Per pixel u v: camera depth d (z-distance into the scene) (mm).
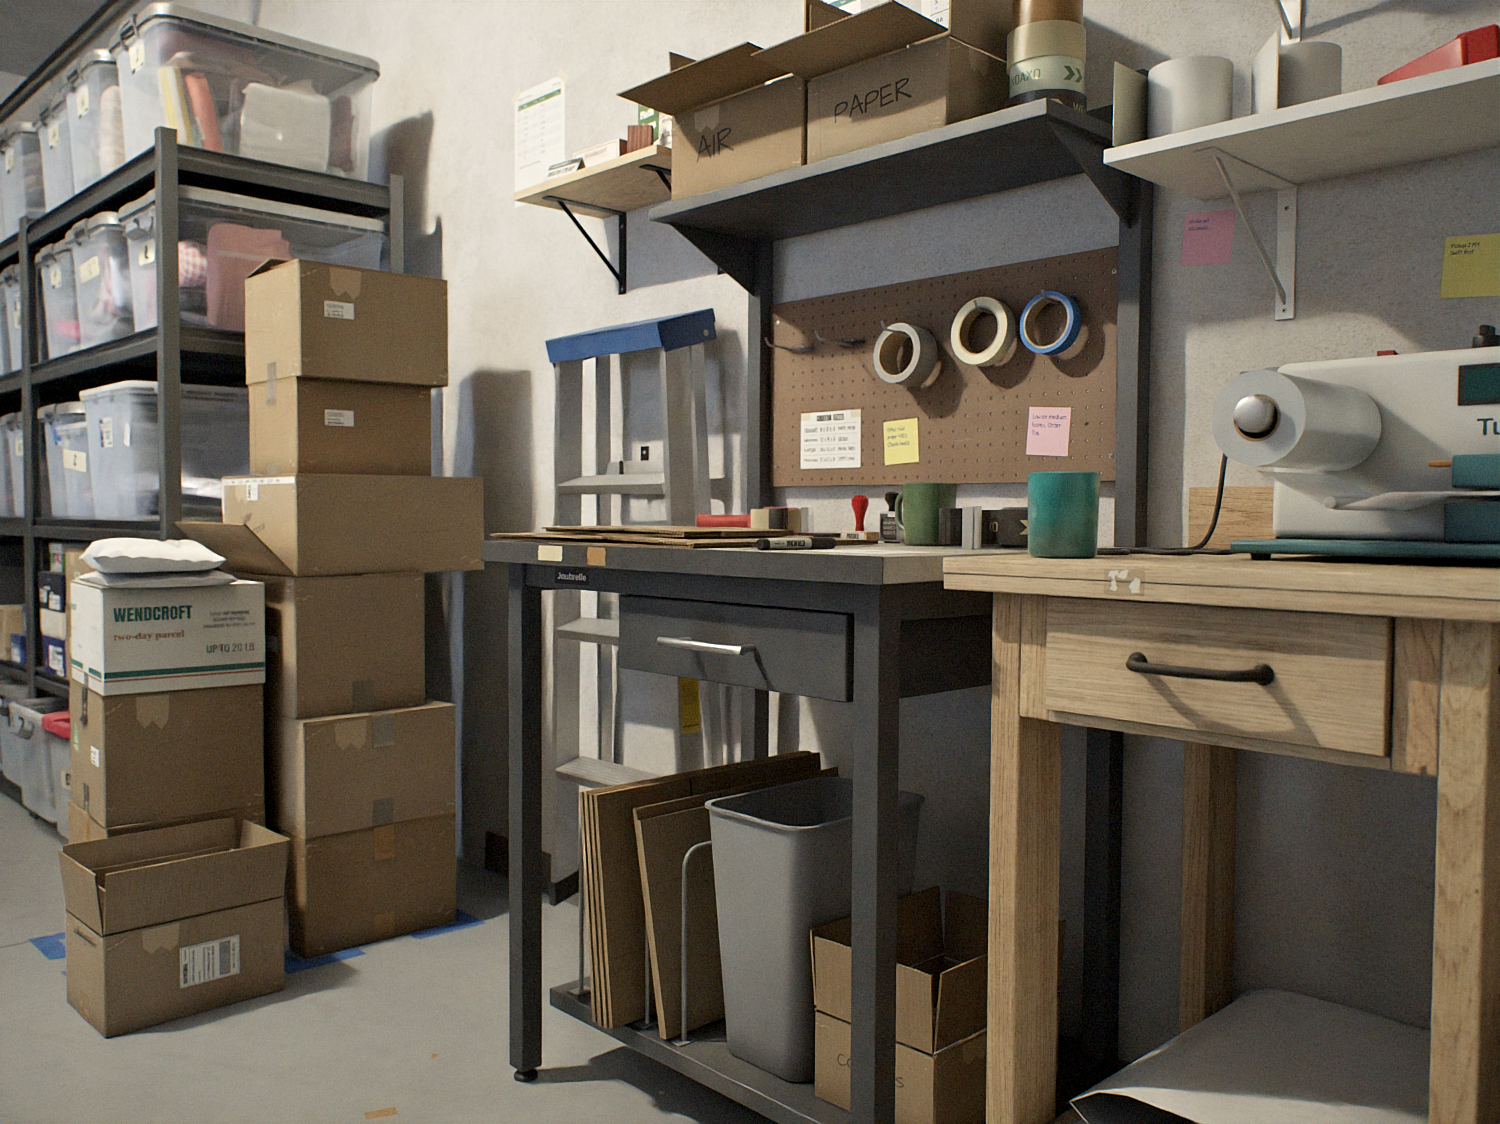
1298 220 1680
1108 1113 1401
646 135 2406
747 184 2034
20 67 5836
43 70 4468
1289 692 1135
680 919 1941
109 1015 2196
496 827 3211
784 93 1993
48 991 2409
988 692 2071
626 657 1817
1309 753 1133
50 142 3599
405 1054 2138
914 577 1439
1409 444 1317
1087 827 1847
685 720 2430
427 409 2892
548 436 2997
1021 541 1682
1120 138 1574
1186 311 1800
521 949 2020
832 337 2276
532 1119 1912
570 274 2915
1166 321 1823
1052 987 1428
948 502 1835
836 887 1763
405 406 2852
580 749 2930
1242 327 1740
